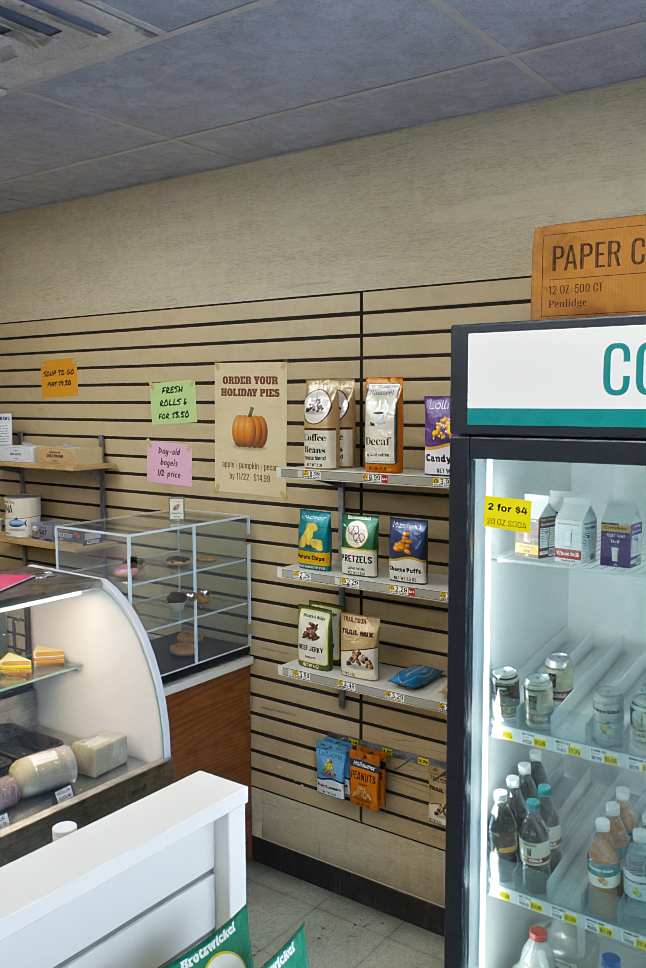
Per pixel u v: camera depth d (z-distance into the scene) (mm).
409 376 2906
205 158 3183
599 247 2008
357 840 3191
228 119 2741
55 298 3949
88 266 3800
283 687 3342
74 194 3735
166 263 3523
